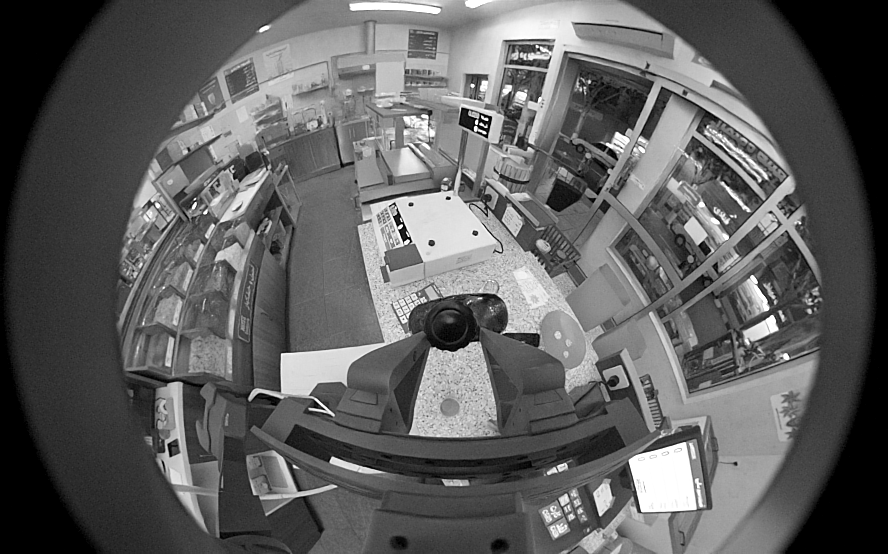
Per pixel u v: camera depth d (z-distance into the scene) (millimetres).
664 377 784
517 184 1605
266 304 1047
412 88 2430
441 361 488
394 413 68
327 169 2805
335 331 1368
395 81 1421
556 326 560
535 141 1585
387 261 522
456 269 657
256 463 509
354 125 2330
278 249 1624
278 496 53
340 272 1672
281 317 1224
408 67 1992
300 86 1493
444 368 478
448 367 480
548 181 3298
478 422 401
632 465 122
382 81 1367
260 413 174
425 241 581
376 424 52
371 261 649
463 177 979
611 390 408
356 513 577
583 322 754
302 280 1586
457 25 1159
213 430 67
